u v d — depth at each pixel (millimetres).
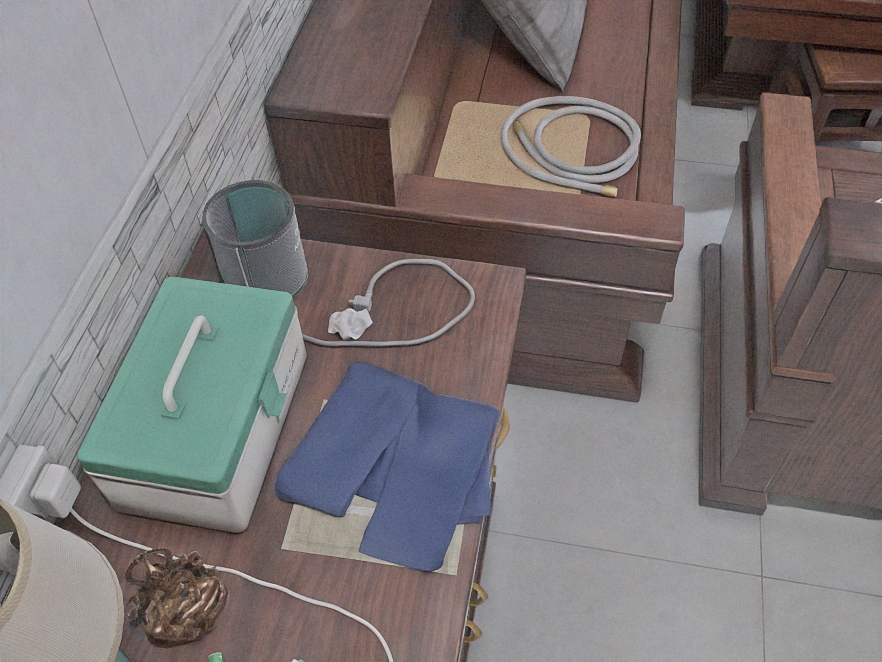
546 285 1731
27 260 919
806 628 1669
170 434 965
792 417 1517
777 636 1660
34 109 896
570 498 1841
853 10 1993
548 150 1915
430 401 1086
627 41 2160
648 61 2113
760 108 1829
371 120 1493
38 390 968
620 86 2053
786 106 1814
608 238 1608
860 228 1232
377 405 1123
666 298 1696
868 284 1240
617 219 1624
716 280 2086
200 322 1013
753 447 1616
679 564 1750
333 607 973
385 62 1572
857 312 1288
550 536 1790
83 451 952
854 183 1844
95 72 996
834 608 1691
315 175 1626
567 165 1861
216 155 1353
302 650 948
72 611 697
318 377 1165
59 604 682
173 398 969
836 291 1265
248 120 1461
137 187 1118
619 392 1961
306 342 1201
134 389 1002
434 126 1945
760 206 1709
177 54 1185
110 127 1044
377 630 960
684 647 1651
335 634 958
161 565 870
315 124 1527
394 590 987
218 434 964
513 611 1697
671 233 1601
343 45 1605
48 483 926
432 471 1067
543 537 1789
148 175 1142
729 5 2045
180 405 982
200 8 1234
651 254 1624
